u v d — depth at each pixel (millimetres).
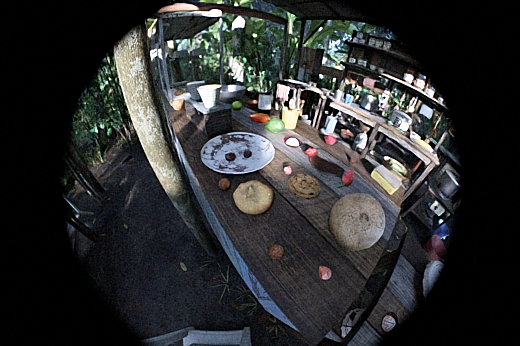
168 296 716
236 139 466
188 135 491
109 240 879
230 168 365
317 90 1772
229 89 866
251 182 324
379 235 181
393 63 1002
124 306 561
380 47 951
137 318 538
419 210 1191
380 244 238
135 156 1761
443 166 1543
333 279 196
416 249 325
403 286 248
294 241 246
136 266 802
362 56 1263
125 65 164
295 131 561
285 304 171
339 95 1529
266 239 246
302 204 306
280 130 491
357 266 209
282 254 212
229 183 314
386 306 221
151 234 1018
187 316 649
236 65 2591
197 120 555
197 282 826
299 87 1902
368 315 217
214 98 414
